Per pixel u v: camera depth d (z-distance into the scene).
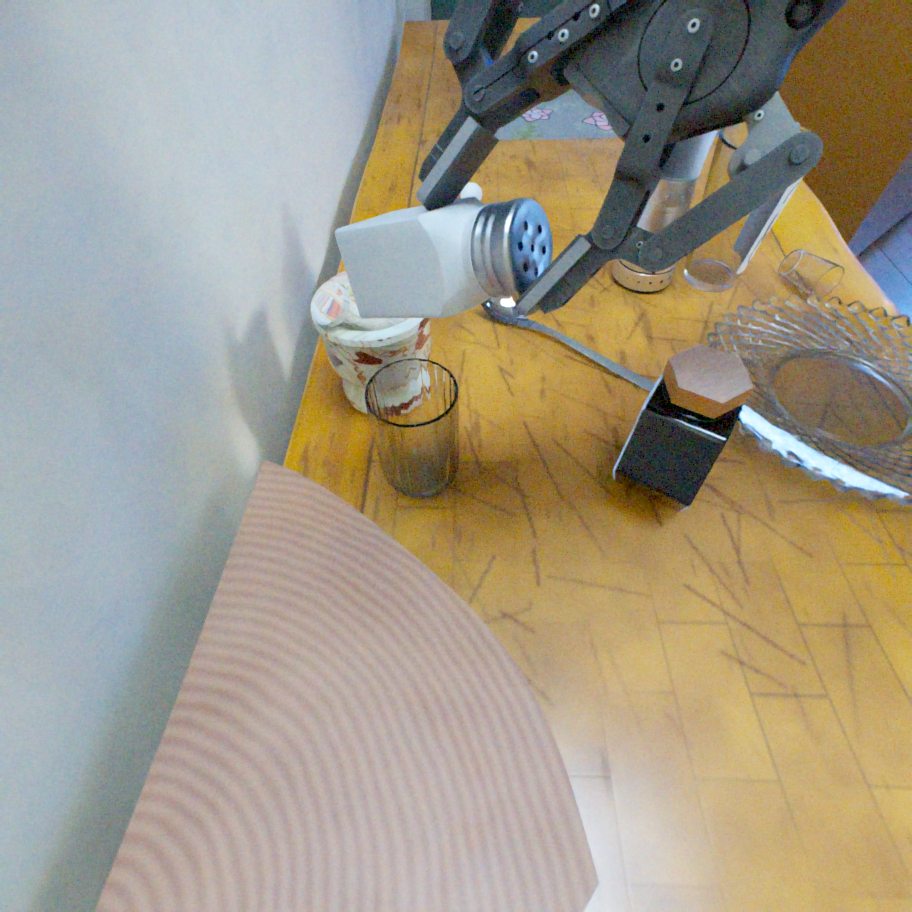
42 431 0.225
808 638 0.344
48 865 0.233
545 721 0.269
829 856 0.271
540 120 0.871
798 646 0.341
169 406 0.320
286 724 0.260
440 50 1.104
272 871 0.222
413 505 0.415
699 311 0.558
